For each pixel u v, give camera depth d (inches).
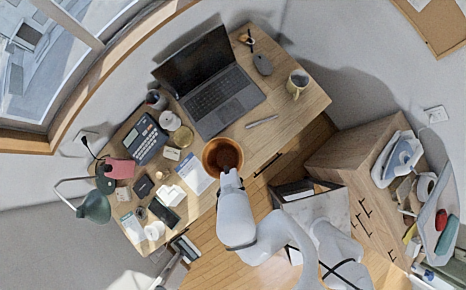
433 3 6.91
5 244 7.64
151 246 27.86
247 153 28.19
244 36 28.41
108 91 20.87
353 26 22.39
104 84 19.25
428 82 15.74
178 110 29.02
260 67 27.65
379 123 30.05
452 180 15.29
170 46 23.25
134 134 26.82
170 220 27.64
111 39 17.55
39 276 11.21
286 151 55.30
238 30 29.54
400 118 24.31
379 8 15.32
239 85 28.26
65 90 16.70
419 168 23.55
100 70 17.70
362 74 29.04
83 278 20.13
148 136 26.72
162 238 27.88
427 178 21.32
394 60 19.79
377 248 35.20
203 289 53.43
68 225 25.59
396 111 26.37
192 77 25.95
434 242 14.86
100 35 16.16
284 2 30.29
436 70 13.11
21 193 14.46
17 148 10.87
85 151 25.74
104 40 17.35
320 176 44.20
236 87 28.29
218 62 26.46
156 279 36.24
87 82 17.72
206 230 54.79
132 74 22.22
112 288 24.48
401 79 20.84
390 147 23.05
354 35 23.76
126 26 17.70
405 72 19.15
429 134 20.55
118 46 17.79
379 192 23.82
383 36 18.56
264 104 28.53
